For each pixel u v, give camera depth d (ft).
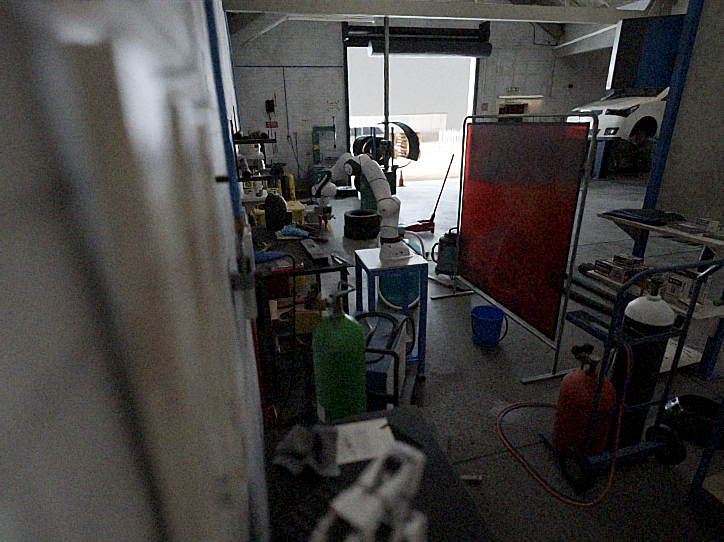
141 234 0.695
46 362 0.558
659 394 8.821
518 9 24.749
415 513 2.341
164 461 0.858
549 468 7.059
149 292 0.731
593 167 40.280
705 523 6.045
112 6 1.085
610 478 6.379
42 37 0.662
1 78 0.533
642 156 43.532
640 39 9.570
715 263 5.508
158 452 0.847
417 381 9.355
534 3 35.703
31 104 0.602
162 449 0.847
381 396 5.669
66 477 0.573
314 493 2.817
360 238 20.655
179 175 1.185
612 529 5.997
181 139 1.155
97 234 0.792
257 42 31.247
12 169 0.533
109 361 0.775
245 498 2.947
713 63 8.617
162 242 0.731
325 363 4.841
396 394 5.583
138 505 0.834
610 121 28.175
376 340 6.538
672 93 9.314
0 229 0.493
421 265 8.313
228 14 30.158
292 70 32.529
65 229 0.661
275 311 11.442
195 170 1.279
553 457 7.283
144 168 0.662
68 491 0.574
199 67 3.475
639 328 6.381
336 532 1.667
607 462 6.733
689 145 9.276
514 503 6.442
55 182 0.647
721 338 9.028
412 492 2.048
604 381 6.672
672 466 7.029
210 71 4.806
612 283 10.146
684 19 9.229
